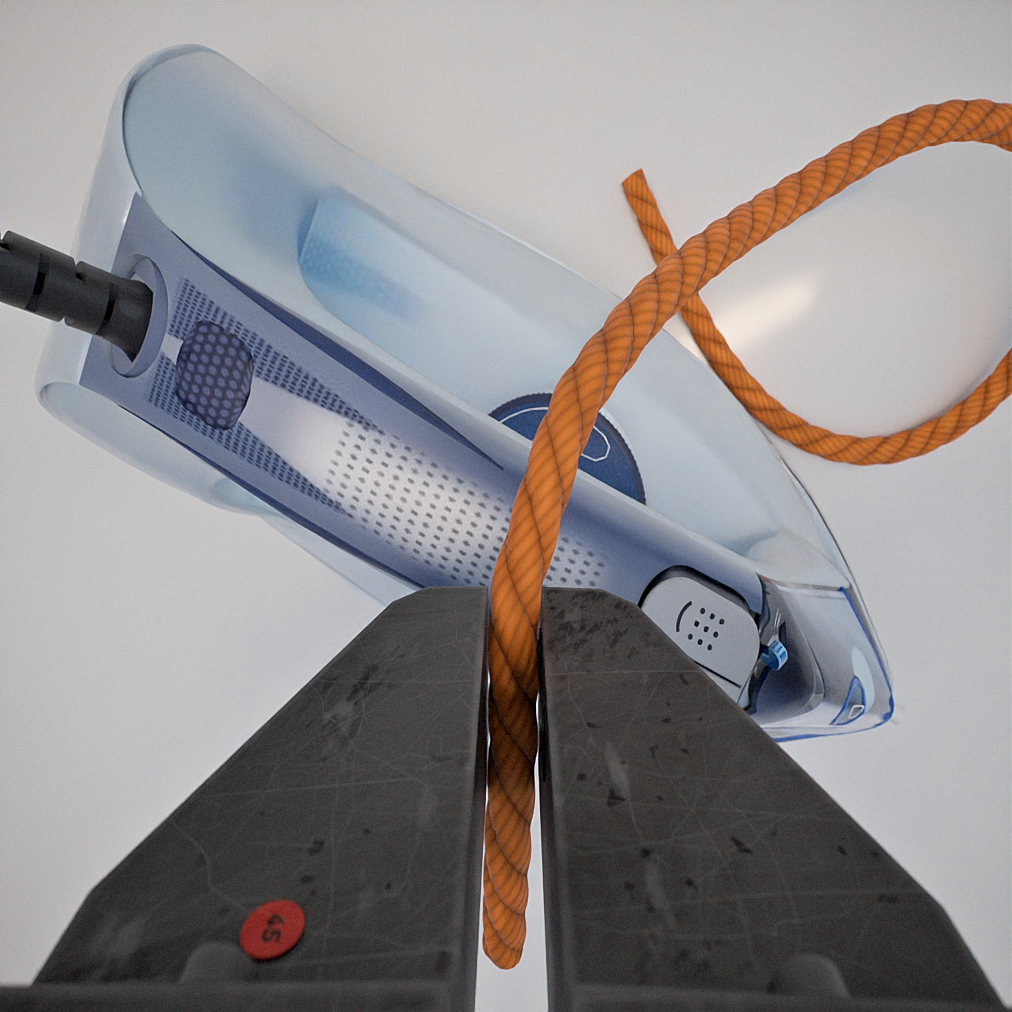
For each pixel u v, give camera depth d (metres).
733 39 0.241
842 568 0.228
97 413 0.177
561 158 0.253
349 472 0.144
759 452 0.226
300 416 0.145
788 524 0.219
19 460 0.297
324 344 0.147
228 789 0.076
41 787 0.314
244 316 0.147
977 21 0.230
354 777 0.078
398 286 0.217
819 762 0.265
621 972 0.058
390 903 0.063
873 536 0.253
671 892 0.065
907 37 0.233
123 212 0.161
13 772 0.315
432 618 0.109
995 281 0.238
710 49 0.242
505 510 0.145
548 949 0.083
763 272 0.248
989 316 0.240
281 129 0.200
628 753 0.081
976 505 0.247
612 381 0.120
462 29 0.252
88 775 0.310
